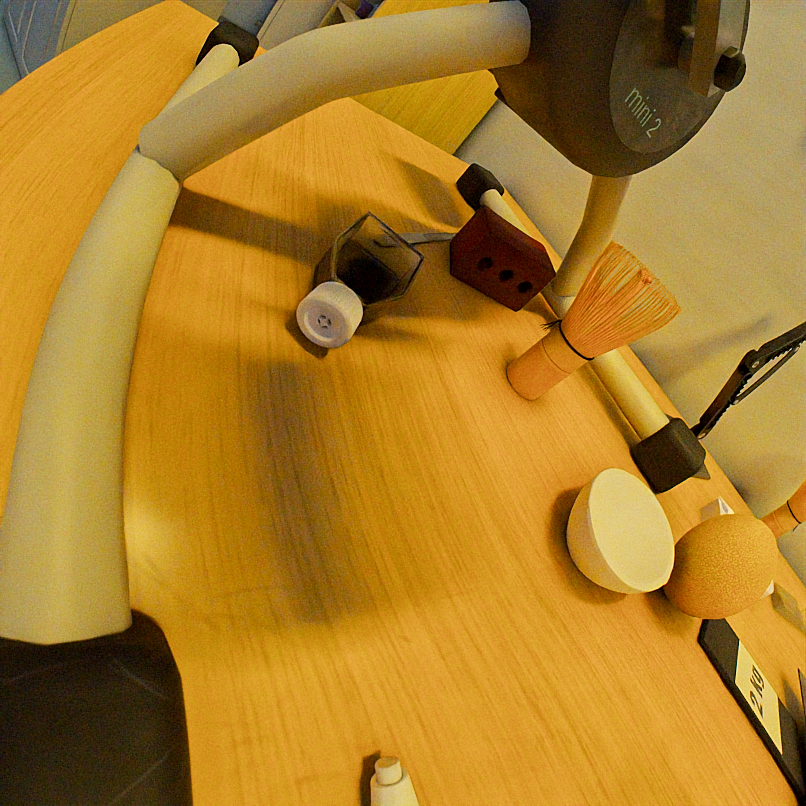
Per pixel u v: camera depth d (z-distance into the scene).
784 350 0.181
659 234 0.424
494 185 0.440
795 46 0.345
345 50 0.121
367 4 0.972
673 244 0.403
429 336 0.190
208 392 0.086
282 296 0.148
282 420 0.096
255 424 0.088
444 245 0.305
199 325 0.105
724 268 0.337
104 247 0.071
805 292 0.244
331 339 0.128
